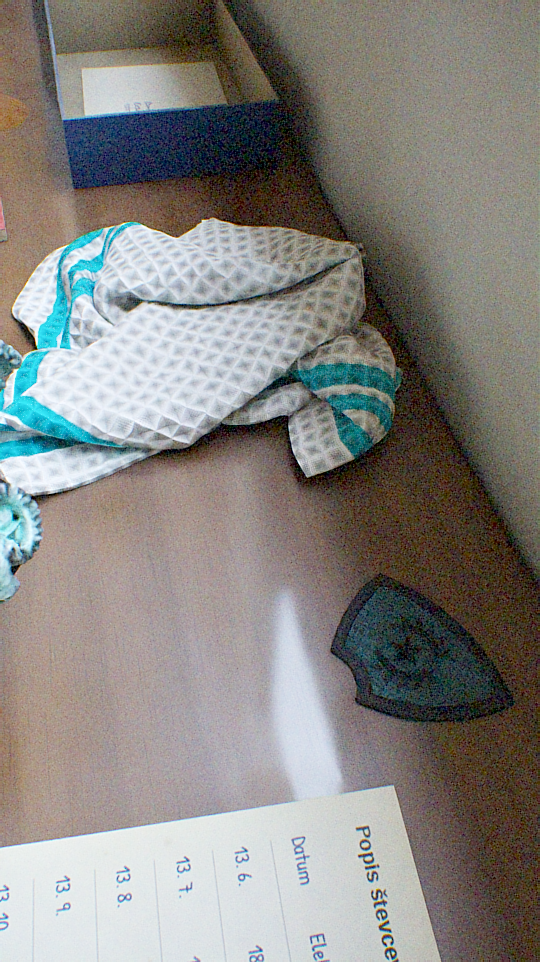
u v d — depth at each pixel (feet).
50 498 1.214
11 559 0.775
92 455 1.263
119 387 1.254
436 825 0.911
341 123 1.662
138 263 1.374
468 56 1.100
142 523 1.187
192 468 1.262
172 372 1.281
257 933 0.832
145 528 1.181
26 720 0.981
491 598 1.116
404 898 0.857
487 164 1.101
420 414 1.356
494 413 1.206
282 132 2.023
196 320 1.350
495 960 0.820
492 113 1.064
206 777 0.941
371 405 1.229
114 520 1.189
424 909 0.850
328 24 1.637
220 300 1.358
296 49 1.885
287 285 1.345
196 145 1.804
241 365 1.270
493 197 1.100
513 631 1.082
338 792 0.933
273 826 0.904
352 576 1.135
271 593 1.113
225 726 0.983
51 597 1.098
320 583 1.126
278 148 1.856
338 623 1.084
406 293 1.470
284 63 2.005
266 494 1.231
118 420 1.220
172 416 1.229
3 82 2.186
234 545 1.165
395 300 1.530
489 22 1.031
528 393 1.097
